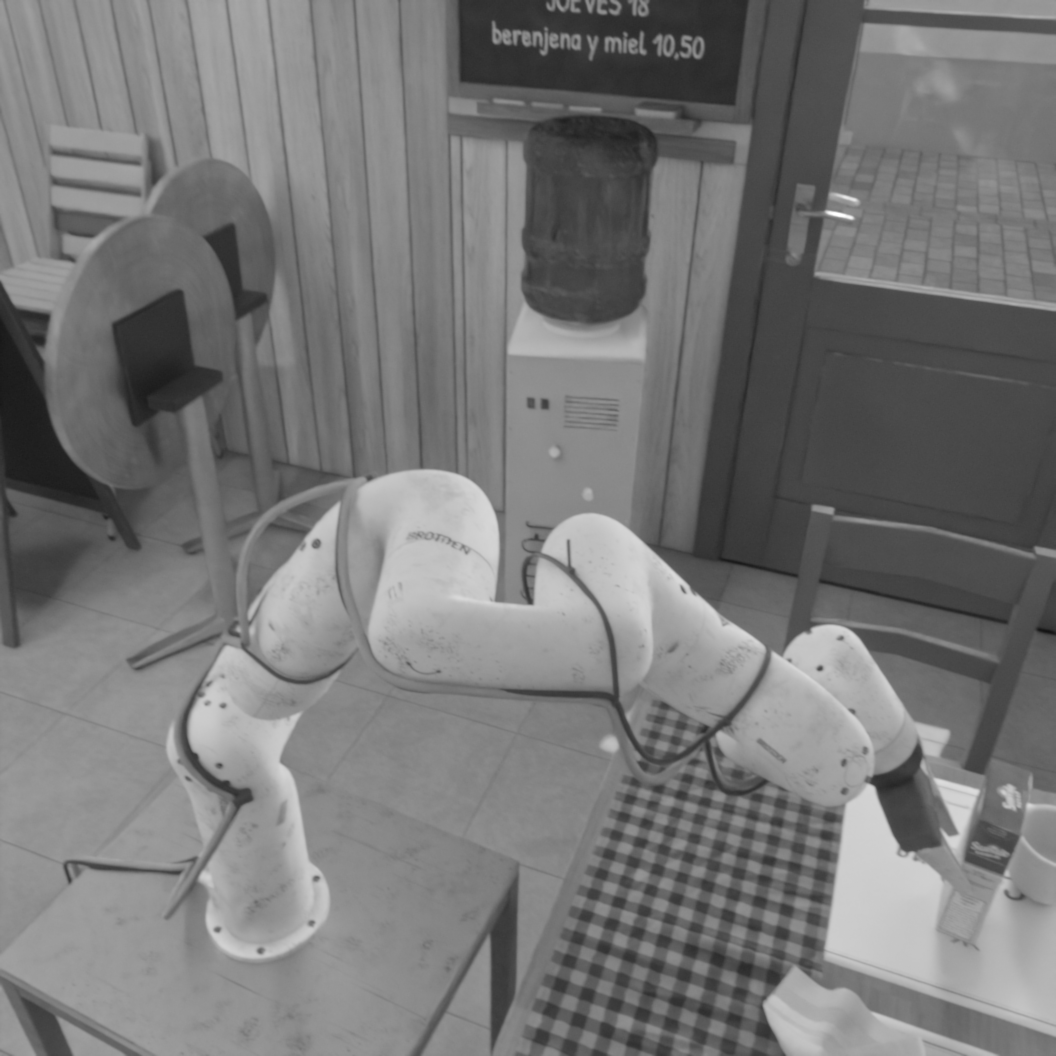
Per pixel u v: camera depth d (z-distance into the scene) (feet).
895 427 8.110
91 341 6.517
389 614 2.161
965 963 3.305
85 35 8.913
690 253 7.958
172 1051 3.019
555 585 2.271
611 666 2.173
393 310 9.252
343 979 3.221
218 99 8.764
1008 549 4.719
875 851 3.678
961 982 3.248
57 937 3.332
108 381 6.759
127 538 9.276
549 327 6.983
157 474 7.504
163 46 8.689
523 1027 3.102
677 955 3.312
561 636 2.148
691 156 7.504
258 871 3.086
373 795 6.966
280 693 2.612
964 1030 3.115
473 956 3.400
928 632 8.550
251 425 9.104
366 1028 3.087
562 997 3.183
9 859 6.477
